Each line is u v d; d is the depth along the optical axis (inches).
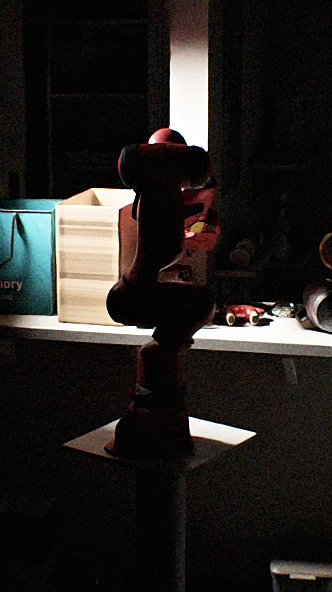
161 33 192.90
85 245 128.98
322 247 134.63
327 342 124.06
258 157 178.94
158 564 114.37
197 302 108.99
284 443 138.72
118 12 209.26
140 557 115.29
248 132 168.81
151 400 110.68
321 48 188.67
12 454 146.43
